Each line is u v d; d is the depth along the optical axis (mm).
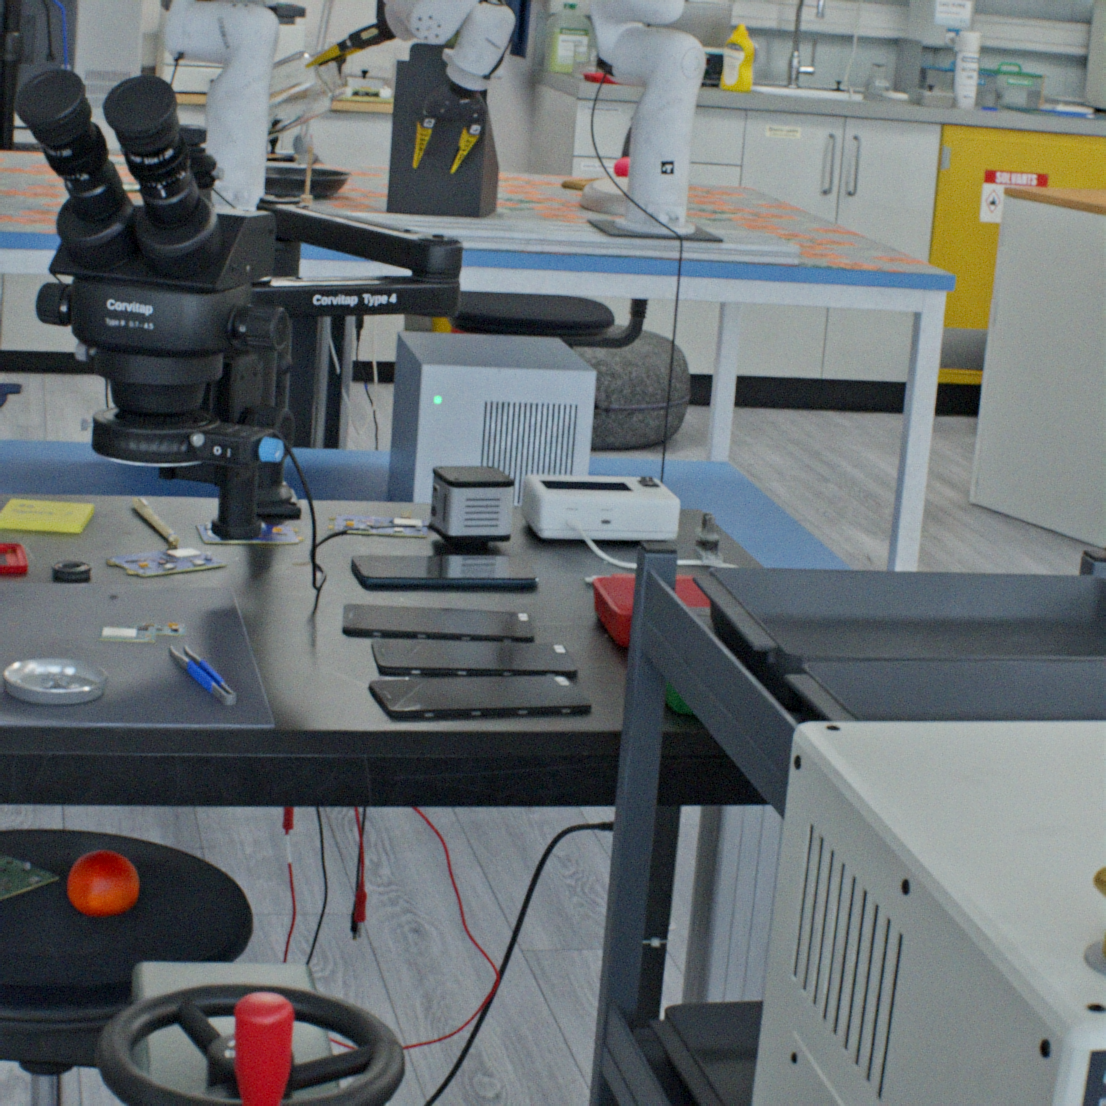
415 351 4345
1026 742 938
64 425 6079
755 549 4369
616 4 3714
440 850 3457
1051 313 5664
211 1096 737
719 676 1379
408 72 4029
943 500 5966
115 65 4976
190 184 1672
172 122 1612
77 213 1703
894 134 6814
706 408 6922
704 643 1410
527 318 5288
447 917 3221
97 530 2131
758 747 1305
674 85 3718
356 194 4339
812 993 913
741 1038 1612
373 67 7045
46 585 1936
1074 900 779
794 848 940
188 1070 812
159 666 1751
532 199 4462
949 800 867
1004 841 829
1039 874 800
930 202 6885
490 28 3802
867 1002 852
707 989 2409
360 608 1932
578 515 2200
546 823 3595
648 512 2213
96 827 3436
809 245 4079
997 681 1368
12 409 6226
